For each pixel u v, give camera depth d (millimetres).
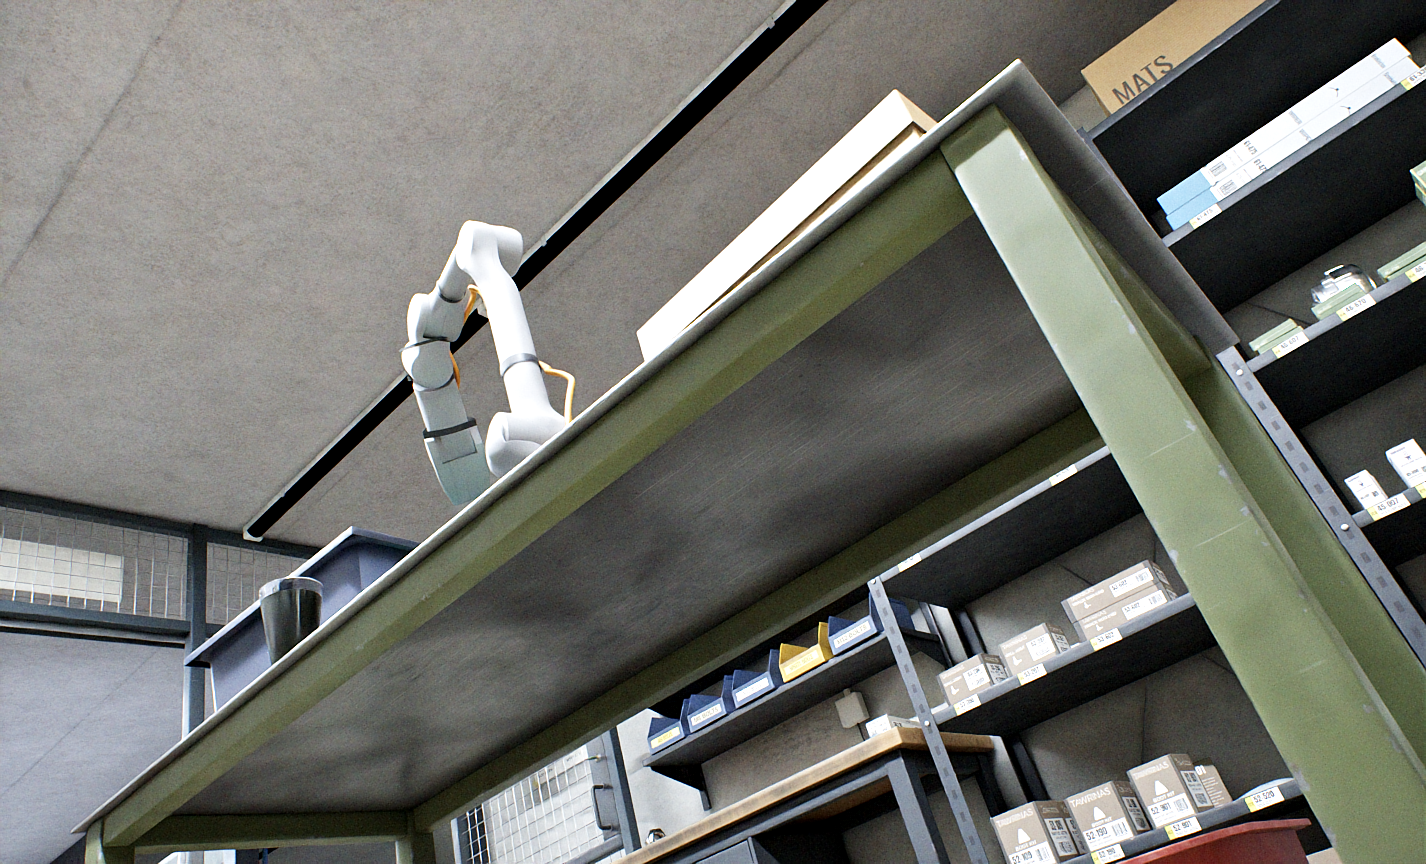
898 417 1065
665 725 3160
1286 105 2455
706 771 3229
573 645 1357
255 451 3362
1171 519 557
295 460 3462
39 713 4525
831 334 903
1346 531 1822
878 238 752
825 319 806
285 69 2245
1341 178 2137
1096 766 2444
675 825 3256
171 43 2126
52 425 3000
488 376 3356
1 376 2784
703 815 3192
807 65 2620
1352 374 2136
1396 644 894
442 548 1030
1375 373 2163
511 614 1222
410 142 2496
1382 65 2011
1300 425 2301
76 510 3310
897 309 898
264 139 2379
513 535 968
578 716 1575
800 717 3044
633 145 2691
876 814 2729
